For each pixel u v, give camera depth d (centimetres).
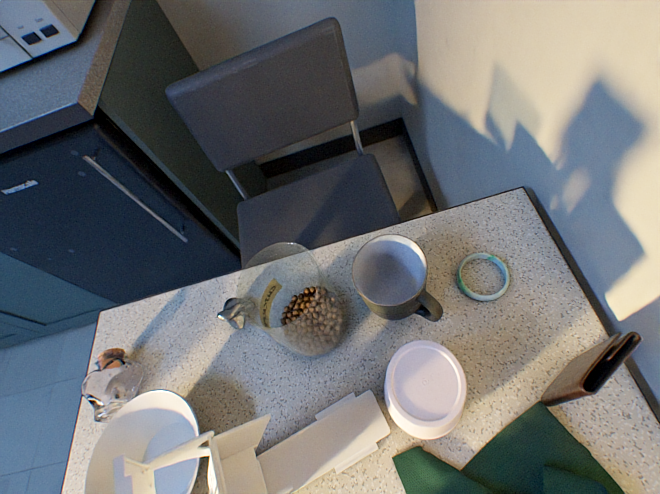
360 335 45.5
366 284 45.7
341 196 90.5
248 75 72.5
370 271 46.0
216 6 105.3
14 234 89.2
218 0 104.1
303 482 38.6
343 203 89.2
